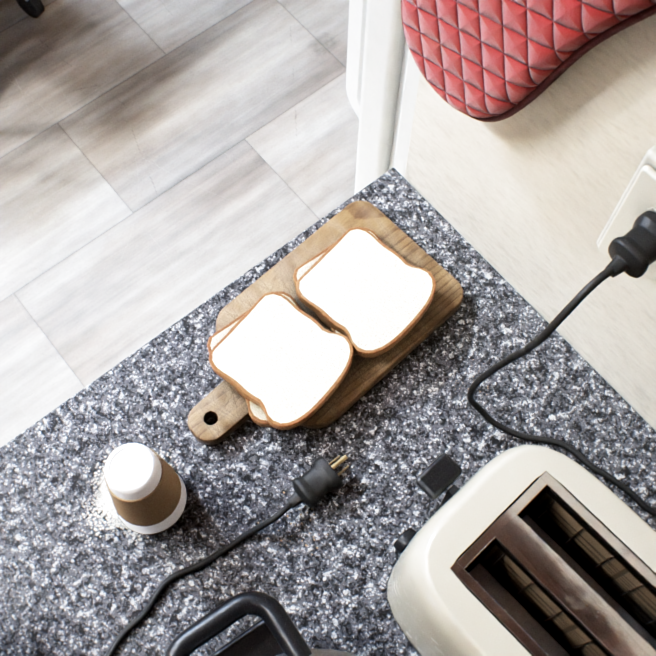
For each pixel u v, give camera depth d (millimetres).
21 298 1972
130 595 847
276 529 871
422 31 740
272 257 984
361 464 896
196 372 933
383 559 860
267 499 882
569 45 615
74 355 1920
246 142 2128
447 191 963
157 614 841
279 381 882
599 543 687
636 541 678
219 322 935
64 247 2020
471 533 680
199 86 2190
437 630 690
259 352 894
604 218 767
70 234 2033
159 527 847
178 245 2022
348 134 2137
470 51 703
